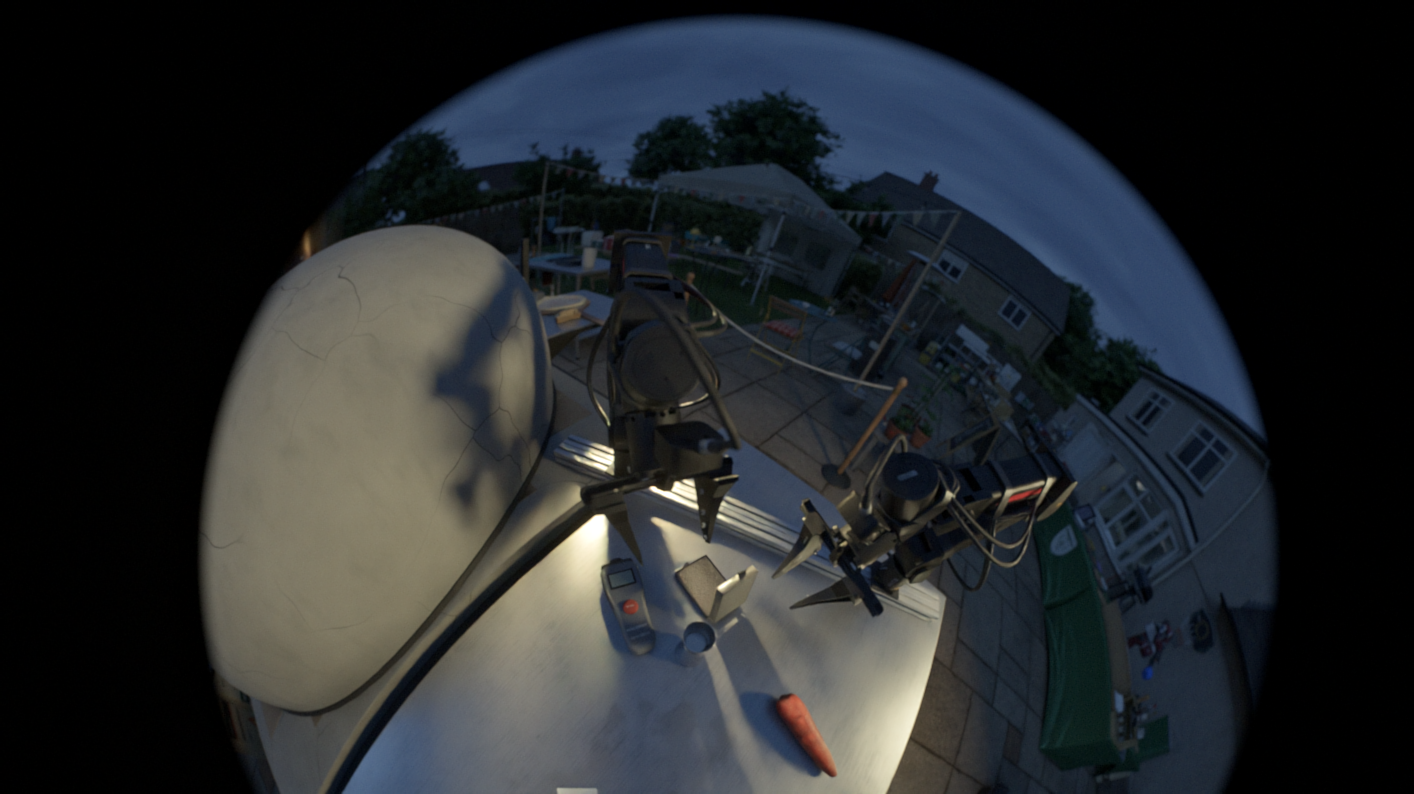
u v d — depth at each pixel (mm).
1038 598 2660
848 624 549
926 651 568
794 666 481
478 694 318
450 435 275
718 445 199
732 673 449
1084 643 1782
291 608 92
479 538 398
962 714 1627
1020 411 6660
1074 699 1572
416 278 146
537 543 483
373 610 218
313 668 126
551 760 313
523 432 442
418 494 251
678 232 8326
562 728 340
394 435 195
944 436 3851
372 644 227
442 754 252
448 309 209
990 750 1527
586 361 2385
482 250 250
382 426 176
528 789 280
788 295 5852
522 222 4732
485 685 328
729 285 5151
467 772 256
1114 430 3111
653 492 541
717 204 10527
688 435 226
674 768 358
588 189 7632
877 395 3723
